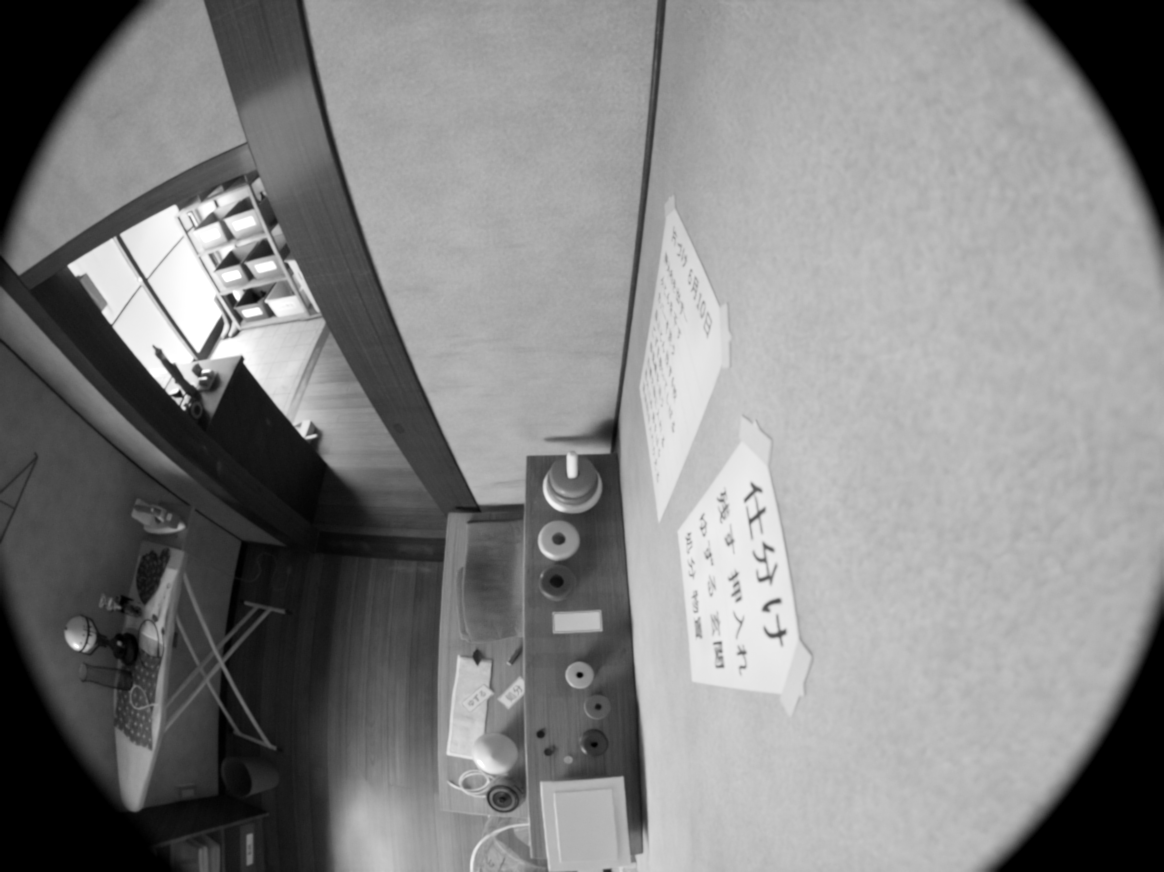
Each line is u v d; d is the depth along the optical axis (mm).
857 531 132
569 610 745
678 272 374
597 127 417
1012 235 56
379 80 335
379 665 1541
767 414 213
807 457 172
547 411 886
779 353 196
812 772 127
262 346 2649
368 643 1593
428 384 795
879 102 89
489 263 578
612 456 932
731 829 190
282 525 1567
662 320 452
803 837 113
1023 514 59
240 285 2433
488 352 732
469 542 1188
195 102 272
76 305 508
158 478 1158
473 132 412
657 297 471
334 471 2080
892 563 110
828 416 154
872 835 75
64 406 685
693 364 345
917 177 85
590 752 562
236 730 1180
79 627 548
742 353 244
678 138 328
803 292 167
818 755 127
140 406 792
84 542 728
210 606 1395
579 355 750
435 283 599
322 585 1725
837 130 117
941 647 80
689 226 330
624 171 468
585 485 820
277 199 427
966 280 76
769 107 163
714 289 285
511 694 955
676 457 411
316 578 1741
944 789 57
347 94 340
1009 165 50
